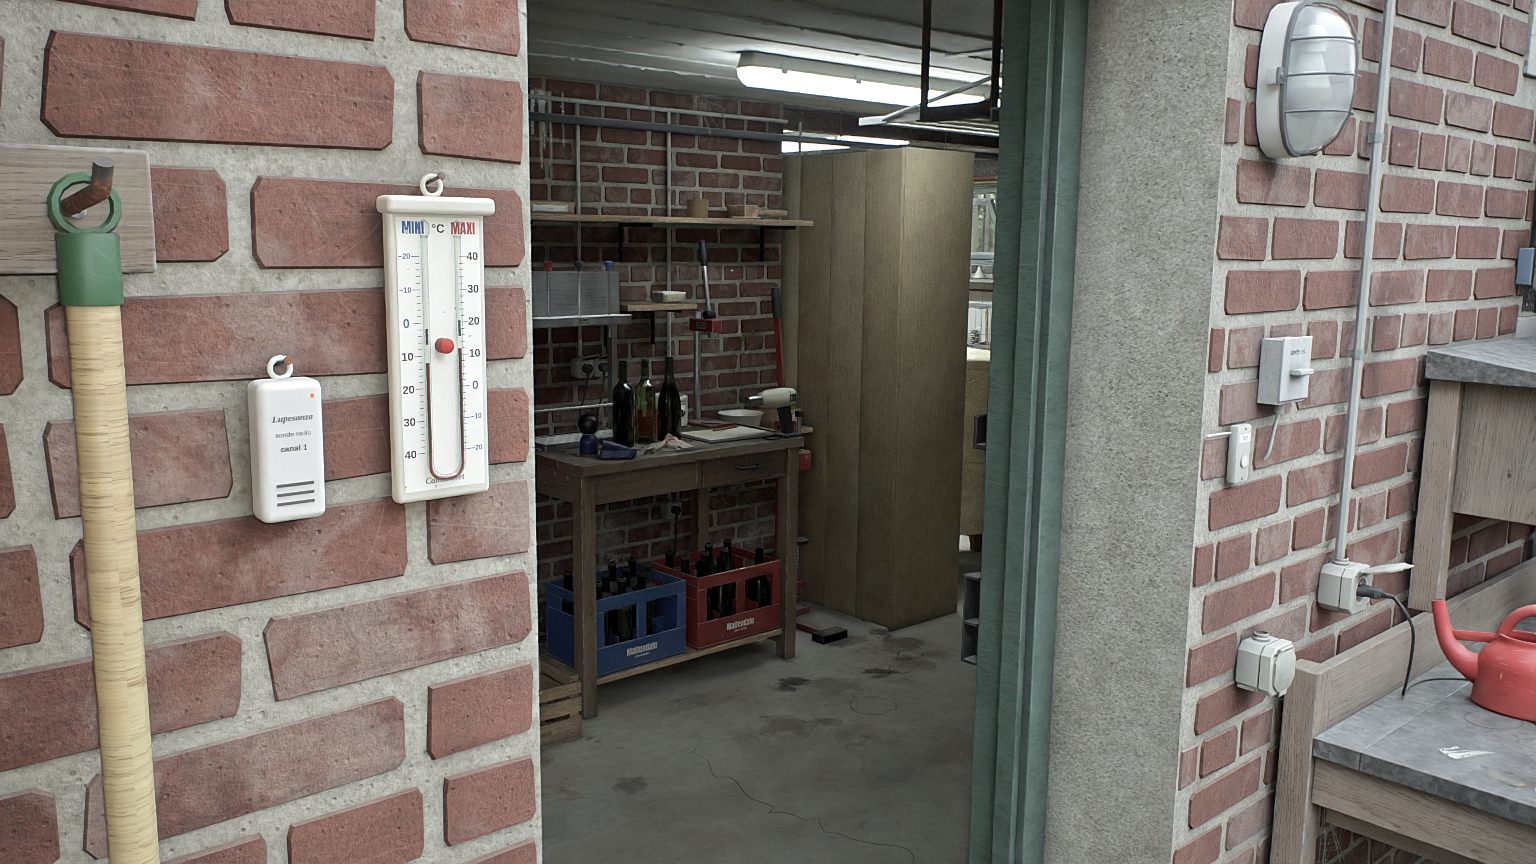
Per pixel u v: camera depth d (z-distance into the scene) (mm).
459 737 915
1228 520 1693
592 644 3994
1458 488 2088
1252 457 1722
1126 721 1746
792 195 5111
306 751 838
